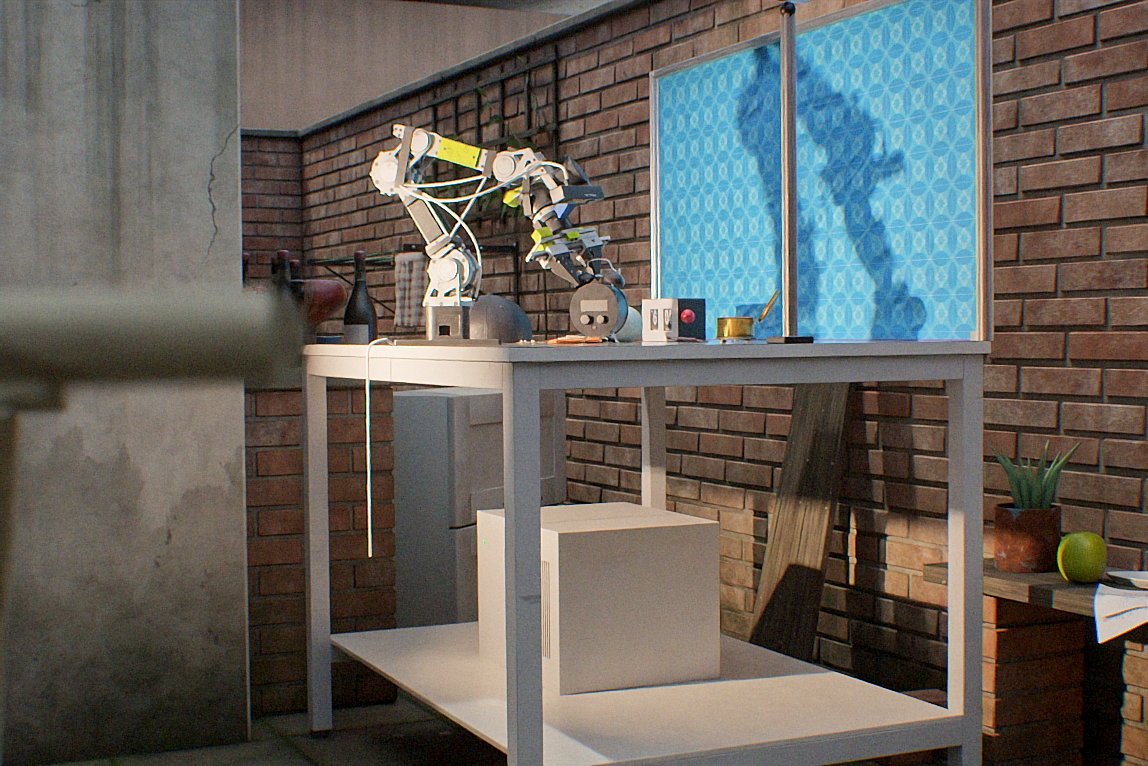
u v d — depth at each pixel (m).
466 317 3.130
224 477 3.674
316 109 9.189
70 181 3.506
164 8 3.585
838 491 3.818
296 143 8.276
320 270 8.046
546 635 3.169
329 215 7.888
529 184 3.081
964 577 2.920
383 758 3.549
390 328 7.112
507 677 2.595
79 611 3.538
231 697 3.692
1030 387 3.428
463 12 9.568
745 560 4.489
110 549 3.565
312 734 3.731
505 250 5.834
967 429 2.914
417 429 4.637
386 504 4.060
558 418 5.225
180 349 0.247
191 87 3.617
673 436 4.840
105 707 3.567
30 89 3.463
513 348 2.531
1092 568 2.967
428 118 6.634
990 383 3.544
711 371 2.691
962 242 2.987
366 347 3.226
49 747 3.515
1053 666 3.212
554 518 3.343
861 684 3.186
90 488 3.542
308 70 9.162
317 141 8.036
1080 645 3.237
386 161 3.148
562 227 3.058
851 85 3.306
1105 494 3.234
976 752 2.943
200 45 3.623
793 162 2.770
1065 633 3.219
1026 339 3.434
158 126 3.587
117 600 3.574
